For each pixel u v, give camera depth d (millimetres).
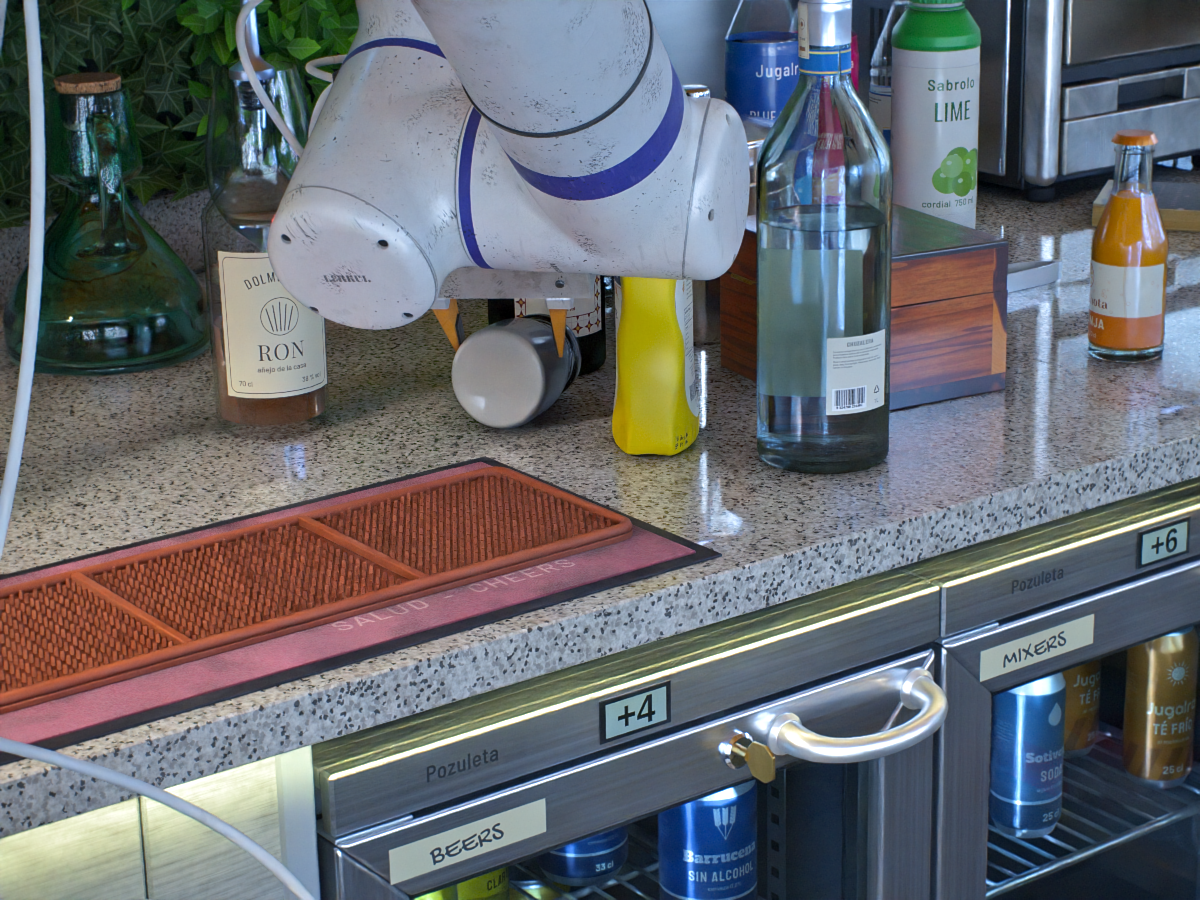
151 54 2113
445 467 1676
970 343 1796
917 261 1756
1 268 2096
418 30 1465
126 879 1330
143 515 1604
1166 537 1750
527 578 1475
